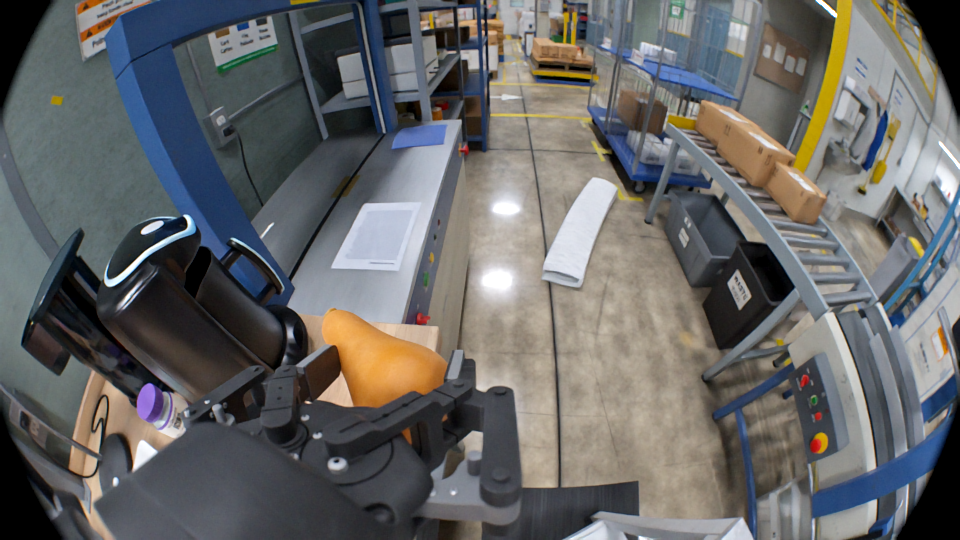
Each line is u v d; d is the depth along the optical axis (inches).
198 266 9.72
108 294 4.46
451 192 39.64
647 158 78.13
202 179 12.65
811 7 45.59
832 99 44.42
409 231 27.30
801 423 16.56
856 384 11.65
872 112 32.95
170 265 6.20
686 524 12.34
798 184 28.18
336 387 12.81
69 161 6.77
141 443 7.75
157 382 10.29
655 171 76.56
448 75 83.40
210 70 22.07
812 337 19.73
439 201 32.41
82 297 5.59
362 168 36.60
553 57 156.69
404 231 27.34
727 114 43.85
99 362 6.37
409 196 31.27
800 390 18.28
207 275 8.00
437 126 44.35
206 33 10.53
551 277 61.40
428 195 31.17
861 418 9.06
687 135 52.87
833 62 36.36
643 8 215.87
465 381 4.97
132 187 15.36
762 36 76.10
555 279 60.95
